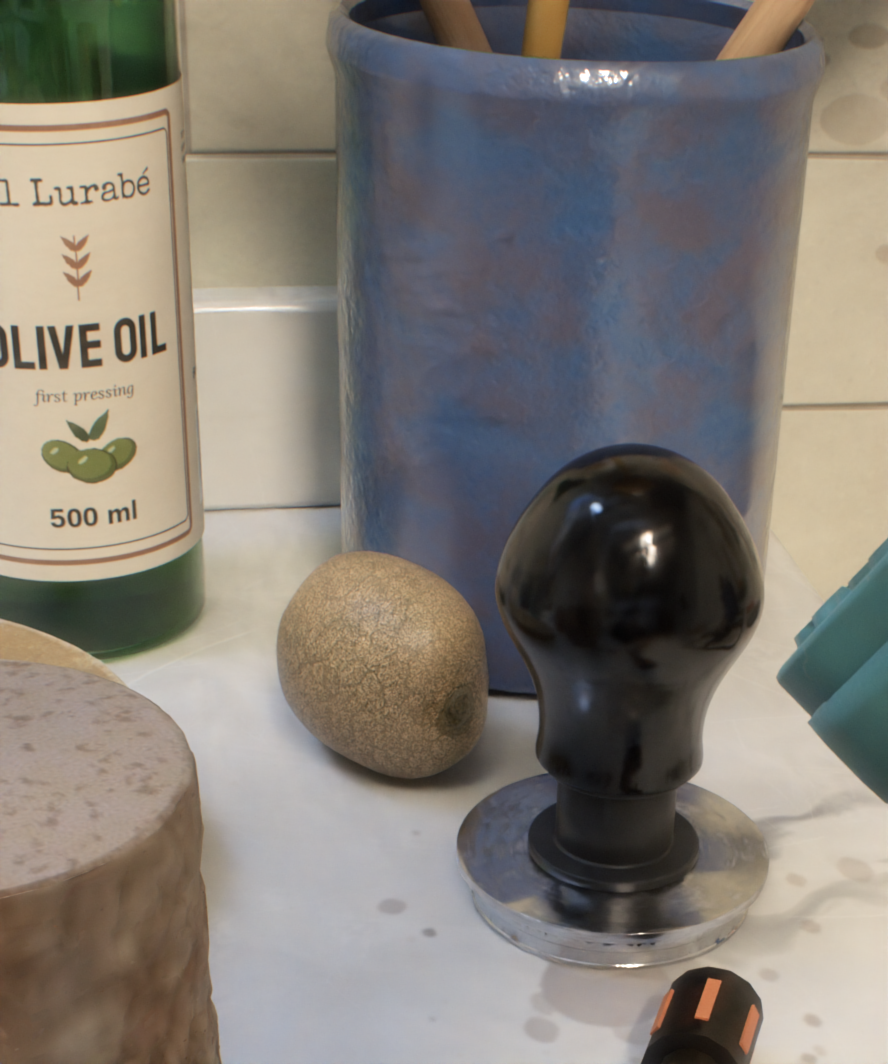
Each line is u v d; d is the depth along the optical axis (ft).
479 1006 1.246
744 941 1.322
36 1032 0.814
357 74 1.385
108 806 0.837
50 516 1.512
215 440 1.822
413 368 1.464
